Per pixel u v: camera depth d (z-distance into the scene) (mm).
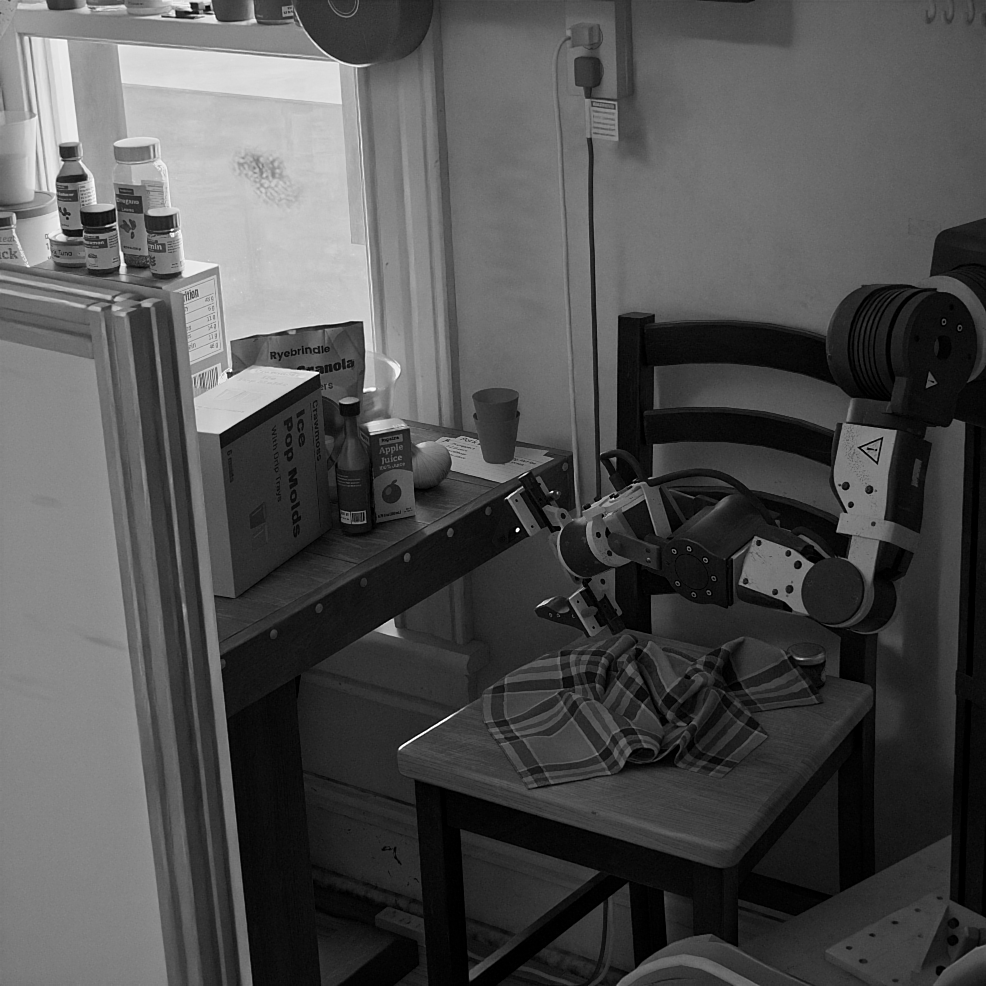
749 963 1149
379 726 3213
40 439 847
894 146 2440
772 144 2527
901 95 2415
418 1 2680
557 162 2708
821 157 2496
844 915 2341
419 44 2738
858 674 2556
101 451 829
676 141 2600
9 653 903
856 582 1842
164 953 862
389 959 3069
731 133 2554
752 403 2658
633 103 2617
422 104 2775
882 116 2437
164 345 773
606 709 2423
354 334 2602
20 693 907
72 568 861
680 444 2739
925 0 2363
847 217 2502
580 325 2768
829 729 2444
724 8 2506
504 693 2559
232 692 2282
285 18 2974
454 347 2887
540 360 2823
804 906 2737
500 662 3034
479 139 2765
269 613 2344
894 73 2412
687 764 2381
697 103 2567
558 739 2444
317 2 2734
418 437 2837
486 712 2519
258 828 2769
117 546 799
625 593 2712
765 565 1894
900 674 2662
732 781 2345
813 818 2809
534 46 2672
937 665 2628
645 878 2328
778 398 2634
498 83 2720
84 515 846
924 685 2647
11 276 809
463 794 2438
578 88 2612
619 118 2635
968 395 1956
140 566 802
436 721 3142
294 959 2881
